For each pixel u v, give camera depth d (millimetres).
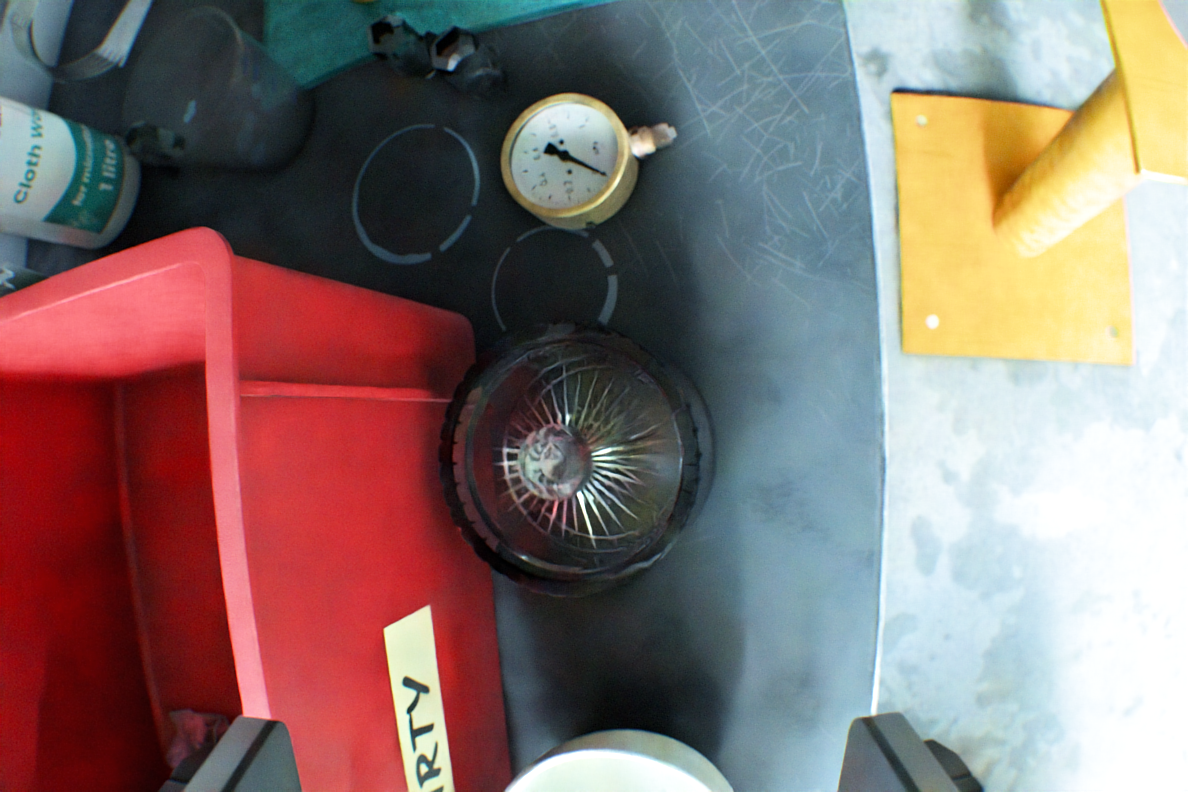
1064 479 1092
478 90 384
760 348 359
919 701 1158
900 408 1173
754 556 360
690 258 368
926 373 1161
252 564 206
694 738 368
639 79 374
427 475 332
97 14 503
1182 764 991
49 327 268
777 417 357
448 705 329
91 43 503
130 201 464
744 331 361
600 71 380
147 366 440
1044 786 1082
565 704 386
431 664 318
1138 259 1043
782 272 356
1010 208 997
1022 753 1099
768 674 358
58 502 408
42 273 509
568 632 386
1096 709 1060
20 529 373
